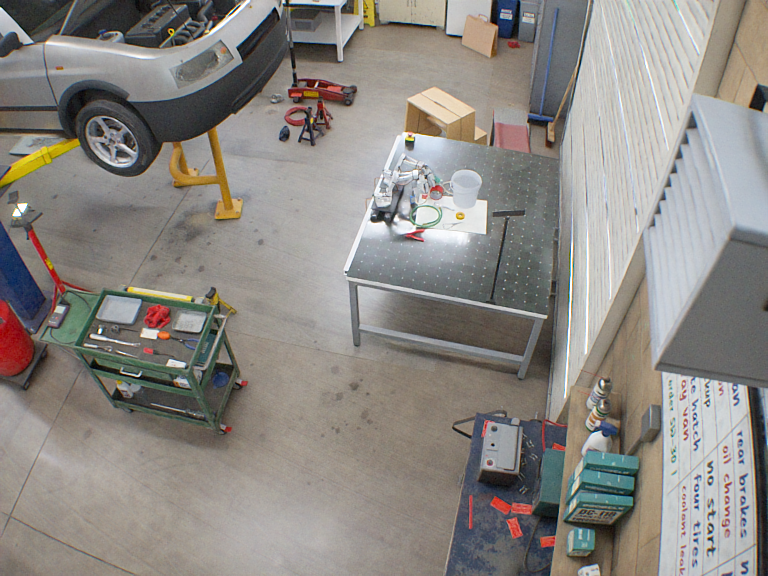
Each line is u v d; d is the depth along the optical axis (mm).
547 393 3971
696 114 843
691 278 819
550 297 4505
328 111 5946
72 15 3144
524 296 3549
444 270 3688
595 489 1960
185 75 3291
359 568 3239
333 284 4616
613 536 2018
